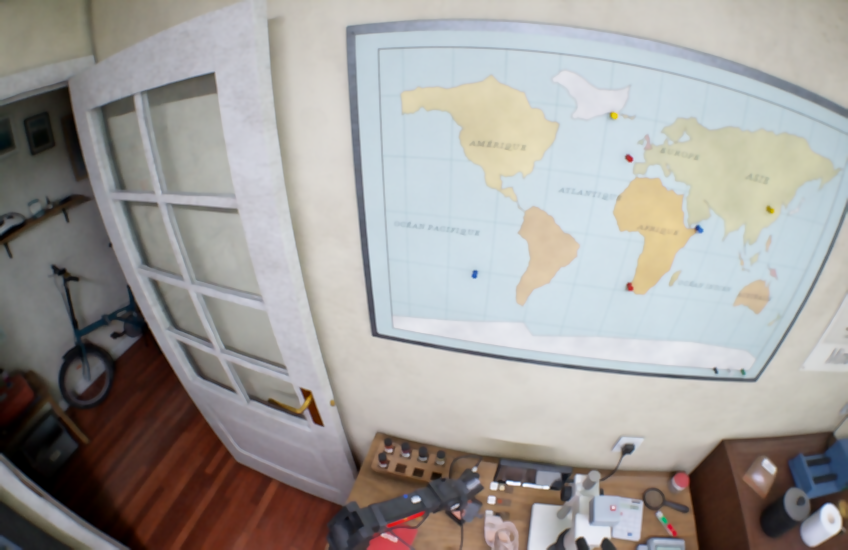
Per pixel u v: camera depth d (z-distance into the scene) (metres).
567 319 0.739
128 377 2.103
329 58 0.596
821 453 0.622
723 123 0.453
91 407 1.732
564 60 0.495
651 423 0.851
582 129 0.543
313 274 0.880
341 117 0.653
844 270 0.466
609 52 0.466
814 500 0.500
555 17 0.469
